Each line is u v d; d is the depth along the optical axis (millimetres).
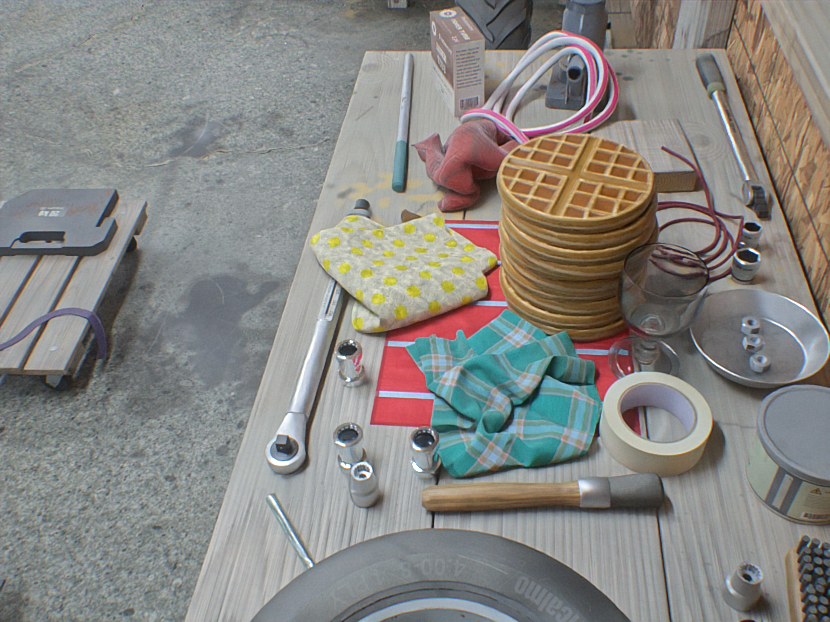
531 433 879
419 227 1119
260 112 3143
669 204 1160
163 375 2176
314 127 3043
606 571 770
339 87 3251
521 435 883
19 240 2334
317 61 3421
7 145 3065
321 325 998
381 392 943
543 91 1417
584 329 972
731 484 830
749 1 1422
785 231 1111
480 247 1101
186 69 3431
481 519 817
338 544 805
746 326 948
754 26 1386
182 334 2285
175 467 1957
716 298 974
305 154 2914
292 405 909
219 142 3003
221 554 805
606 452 867
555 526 807
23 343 2070
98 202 2438
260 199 2731
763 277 1048
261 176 2829
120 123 3139
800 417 784
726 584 733
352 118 1388
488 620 663
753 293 975
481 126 1186
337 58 3430
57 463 1986
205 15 3808
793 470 745
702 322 965
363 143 1329
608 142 963
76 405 2117
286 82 3304
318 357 960
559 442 854
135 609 1703
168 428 2045
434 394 936
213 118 3130
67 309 2151
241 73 3380
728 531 793
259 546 809
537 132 1251
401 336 1006
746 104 1414
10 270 2284
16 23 3849
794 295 1022
